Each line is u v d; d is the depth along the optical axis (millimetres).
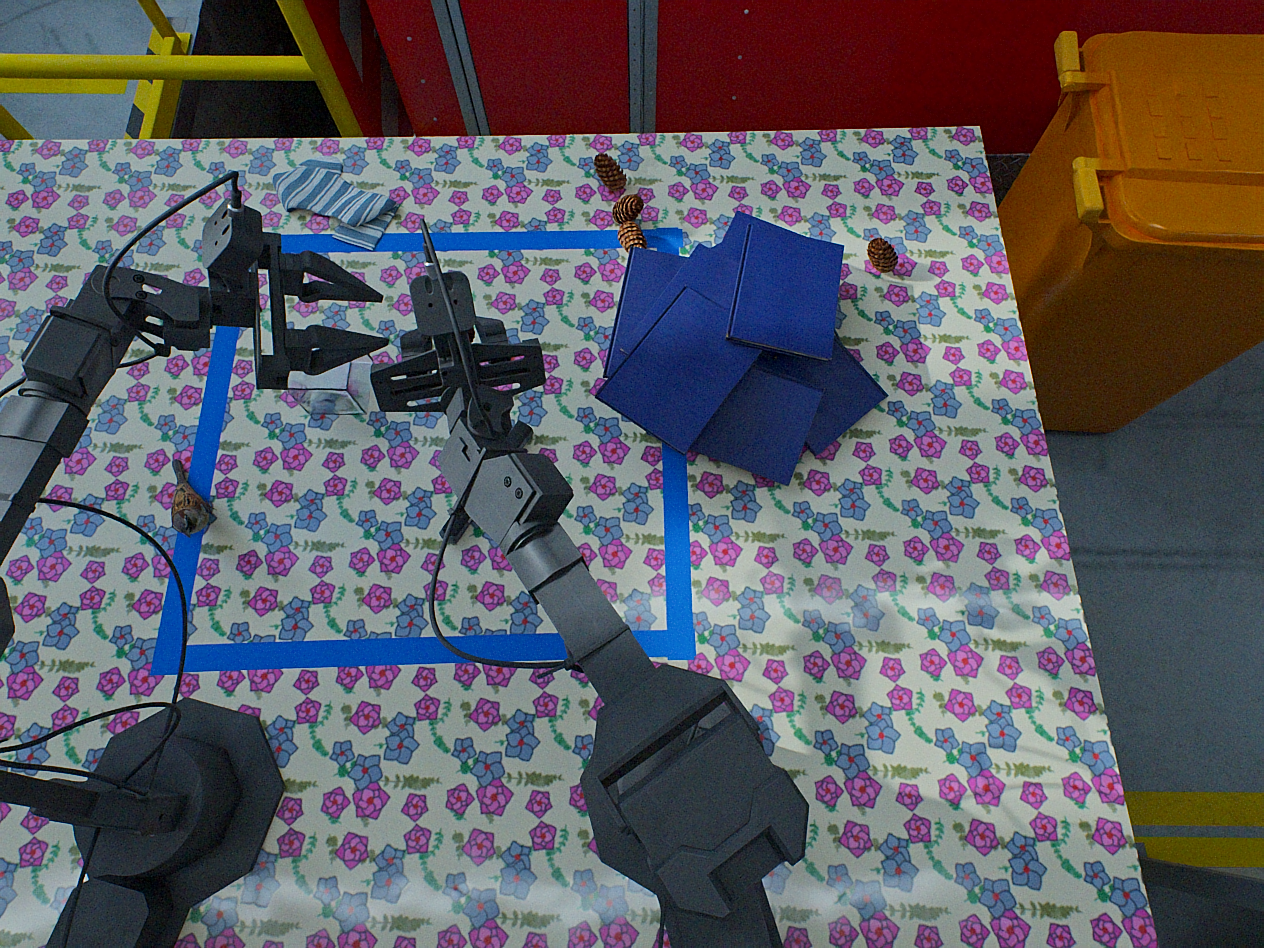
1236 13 1646
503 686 930
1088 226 1190
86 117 2204
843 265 1130
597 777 486
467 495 613
